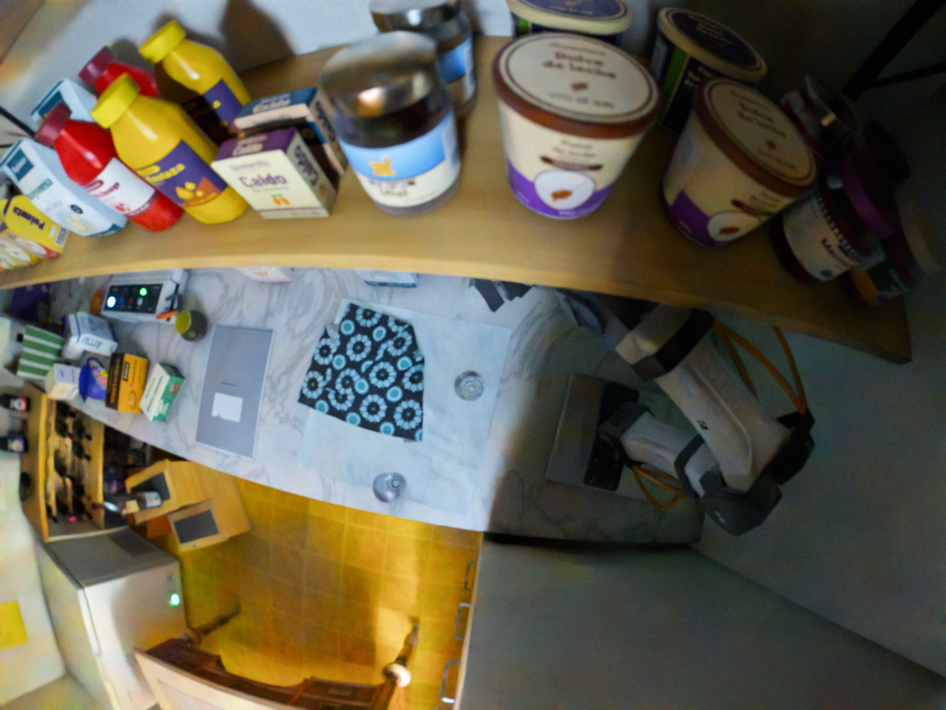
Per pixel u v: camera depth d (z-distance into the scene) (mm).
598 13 155
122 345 828
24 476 744
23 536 758
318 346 763
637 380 701
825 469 333
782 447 227
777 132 132
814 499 342
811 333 222
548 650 296
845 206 139
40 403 856
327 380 745
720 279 220
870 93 132
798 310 211
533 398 713
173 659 855
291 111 184
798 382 244
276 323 783
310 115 189
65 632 718
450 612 1471
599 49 147
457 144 207
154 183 188
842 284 209
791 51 160
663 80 201
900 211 116
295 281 796
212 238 259
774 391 489
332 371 749
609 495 670
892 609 128
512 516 679
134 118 127
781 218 202
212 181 210
